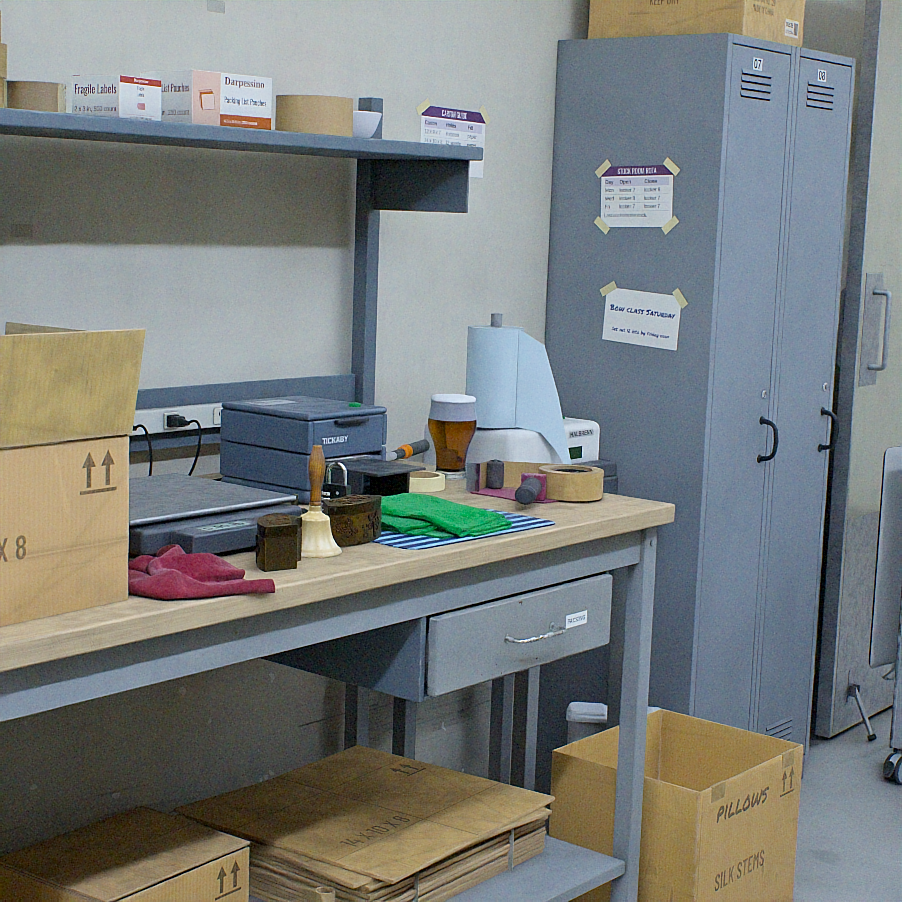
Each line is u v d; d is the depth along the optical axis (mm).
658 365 3735
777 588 4018
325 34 3262
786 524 4015
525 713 3336
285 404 2941
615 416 3822
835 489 4470
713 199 3609
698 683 3779
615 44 3734
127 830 2631
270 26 3149
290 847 2784
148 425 2951
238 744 3310
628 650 3005
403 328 3543
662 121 3673
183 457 3109
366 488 2941
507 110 3726
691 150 3633
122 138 2681
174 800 3194
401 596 2473
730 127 3601
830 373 4102
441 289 3624
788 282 3881
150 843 2581
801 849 3784
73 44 2810
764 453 3889
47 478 1997
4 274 2759
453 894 2863
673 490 3739
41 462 1987
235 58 3091
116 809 3084
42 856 2515
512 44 3712
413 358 3579
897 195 4494
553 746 4020
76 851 2539
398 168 3287
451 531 2592
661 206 3692
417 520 2629
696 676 3770
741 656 3920
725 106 3575
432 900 2811
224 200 3111
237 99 2773
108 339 2013
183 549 2358
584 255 3838
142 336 2055
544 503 2937
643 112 3703
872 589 4667
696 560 3716
